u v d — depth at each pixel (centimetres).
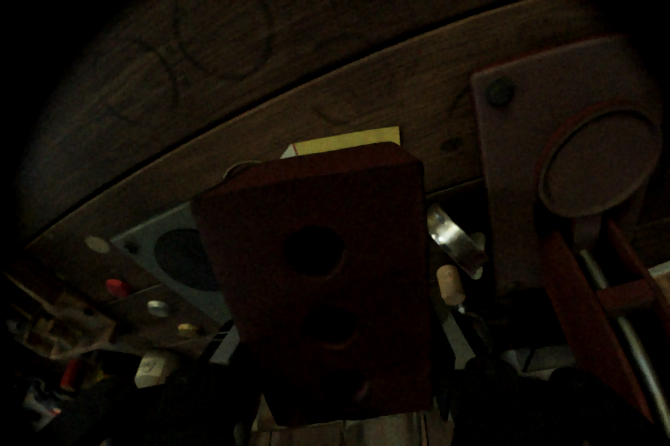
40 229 29.3
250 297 7.7
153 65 18.9
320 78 20.5
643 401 17.3
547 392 6.9
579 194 22.4
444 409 8.6
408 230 7.0
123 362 51.4
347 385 10.1
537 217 28.6
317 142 23.9
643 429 5.2
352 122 22.8
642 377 20.0
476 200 28.5
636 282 21.6
